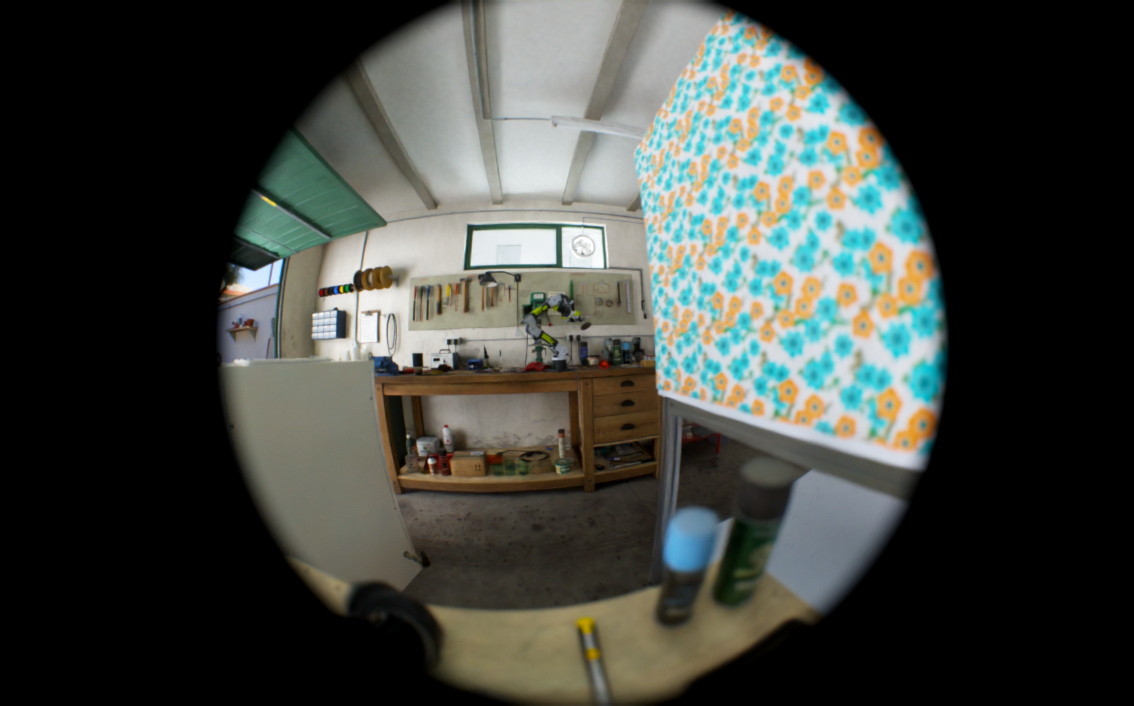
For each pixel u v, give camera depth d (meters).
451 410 2.033
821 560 0.388
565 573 0.842
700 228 0.507
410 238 1.969
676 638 0.140
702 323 0.531
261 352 1.431
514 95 0.967
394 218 1.924
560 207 2.280
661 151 0.608
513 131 1.281
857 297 0.184
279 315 1.171
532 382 1.558
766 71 0.183
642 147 0.723
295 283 1.353
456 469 1.483
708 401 0.512
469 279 2.041
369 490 0.611
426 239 2.006
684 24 0.448
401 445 1.787
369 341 1.848
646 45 0.626
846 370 0.202
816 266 0.240
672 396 0.689
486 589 0.695
